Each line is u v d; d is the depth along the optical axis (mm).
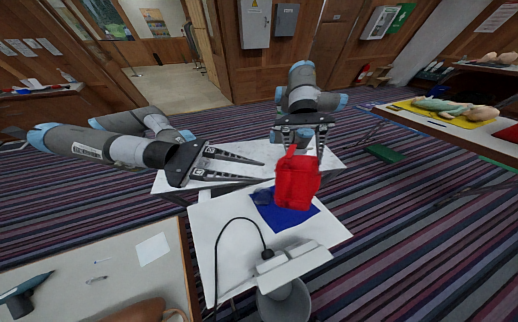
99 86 1902
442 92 2970
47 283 425
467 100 2824
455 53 2928
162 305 360
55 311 383
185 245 525
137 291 410
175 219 562
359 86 3742
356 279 926
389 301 851
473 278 923
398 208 1276
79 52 1579
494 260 991
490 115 981
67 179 1562
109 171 1641
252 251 434
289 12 1886
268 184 614
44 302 396
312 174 186
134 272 442
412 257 1009
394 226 1164
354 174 1568
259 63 2379
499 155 839
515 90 2567
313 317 808
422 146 1909
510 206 1278
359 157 1766
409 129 2205
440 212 1245
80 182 1530
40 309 386
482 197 1347
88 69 1728
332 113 2637
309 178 177
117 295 405
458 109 1073
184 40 5714
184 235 555
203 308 533
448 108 1115
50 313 381
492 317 801
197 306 419
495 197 1345
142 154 187
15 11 1256
